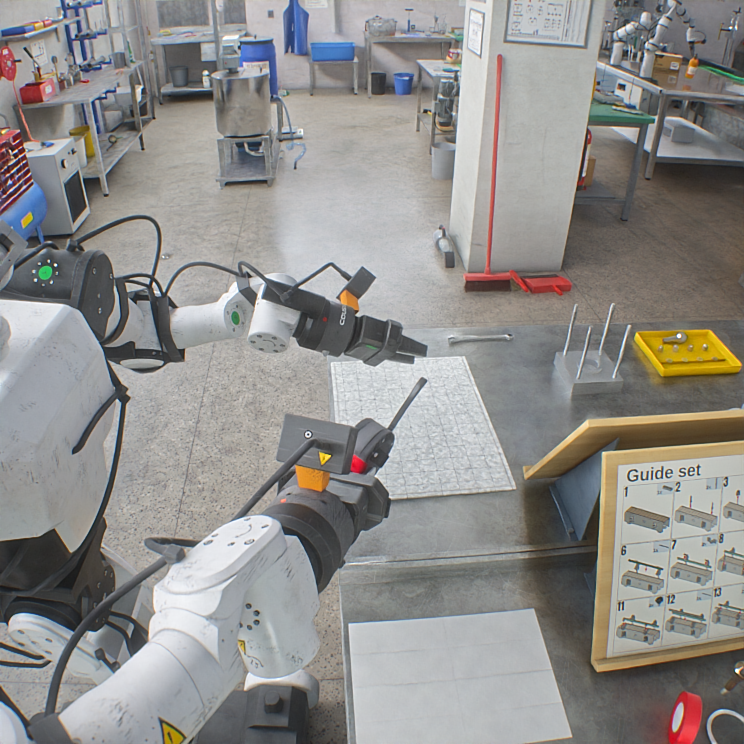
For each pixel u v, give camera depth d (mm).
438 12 7783
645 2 7770
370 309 3334
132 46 7418
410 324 3210
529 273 3694
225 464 2376
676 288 3572
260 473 2338
